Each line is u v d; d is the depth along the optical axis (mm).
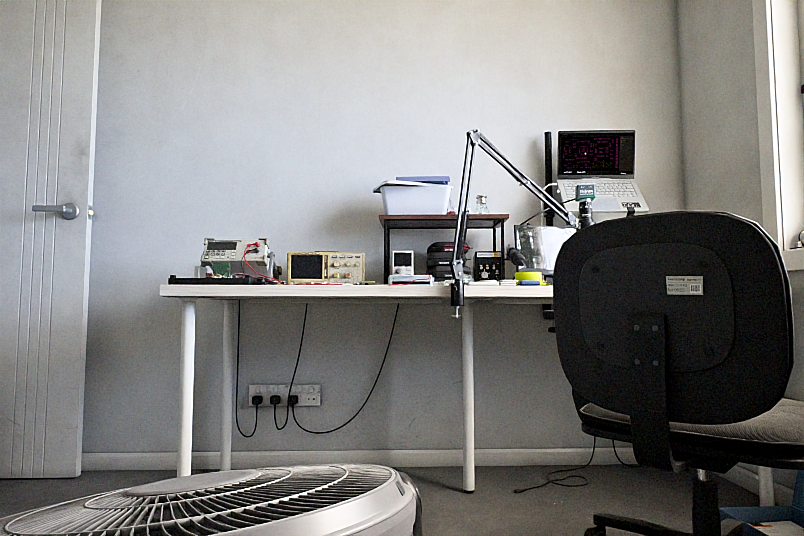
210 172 2264
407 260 1976
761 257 900
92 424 2167
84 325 2085
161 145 2263
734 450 1015
